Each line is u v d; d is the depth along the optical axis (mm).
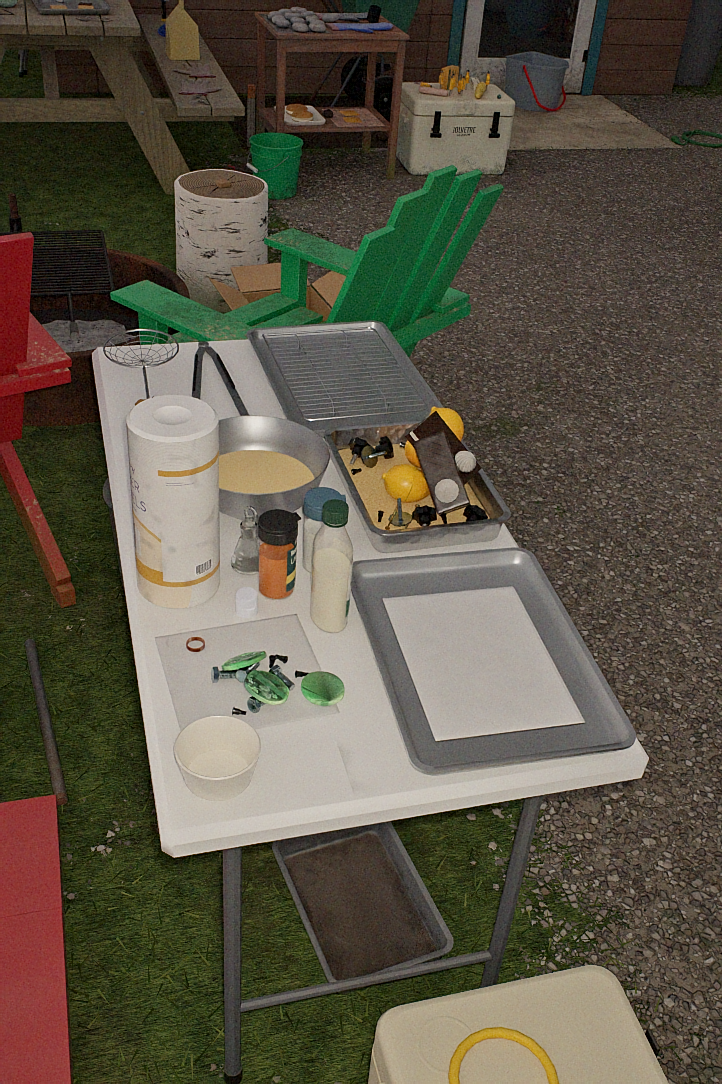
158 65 5125
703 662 2636
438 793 1299
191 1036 1795
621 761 1360
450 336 3992
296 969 1906
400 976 1686
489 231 4890
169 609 1525
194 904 1997
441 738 1358
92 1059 1753
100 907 1978
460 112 5293
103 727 2330
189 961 1904
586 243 4855
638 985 1928
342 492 1792
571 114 6586
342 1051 1793
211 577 1524
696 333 4165
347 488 1772
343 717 1381
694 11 7087
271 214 4869
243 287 3797
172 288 3644
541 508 3125
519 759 1311
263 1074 1753
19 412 2539
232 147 5605
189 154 5465
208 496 1441
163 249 4459
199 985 1869
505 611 1567
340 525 1424
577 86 6948
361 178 5354
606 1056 1442
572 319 4189
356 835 2139
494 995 1501
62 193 4896
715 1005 1907
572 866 2124
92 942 1920
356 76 6428
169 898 2003
